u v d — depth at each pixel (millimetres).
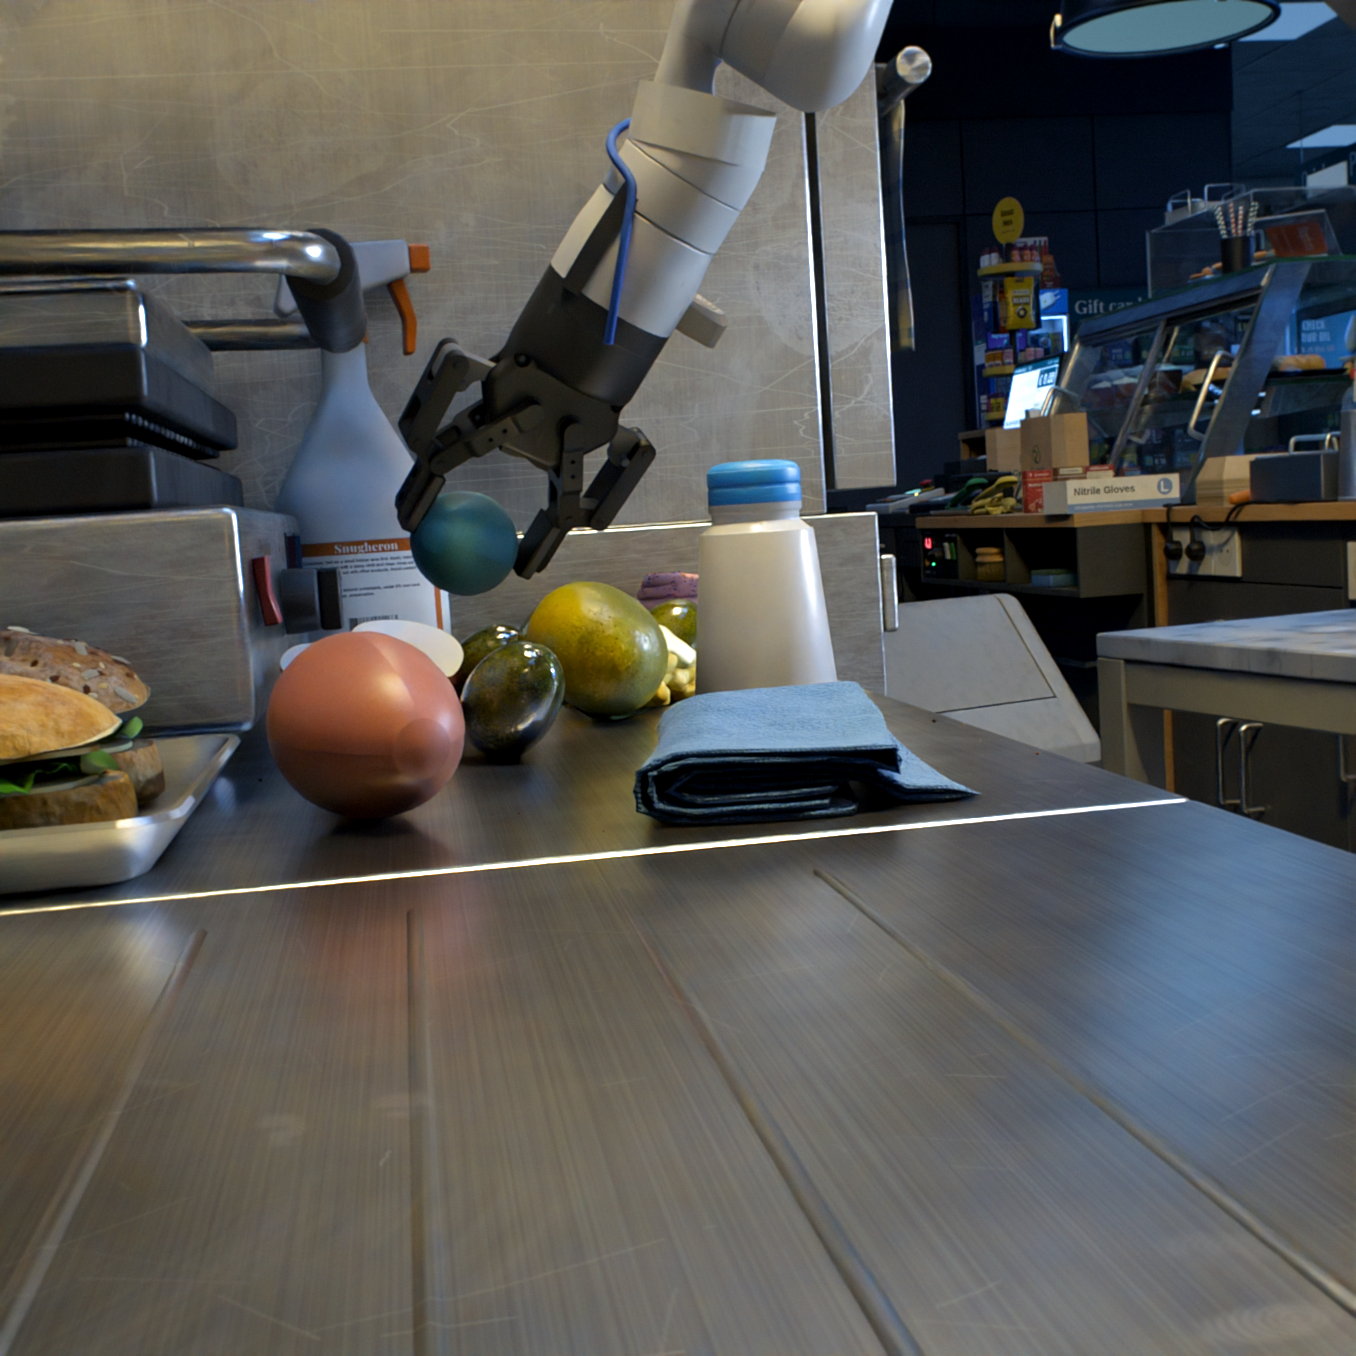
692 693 837
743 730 557
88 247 676
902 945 355
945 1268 205
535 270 1163
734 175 886
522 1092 278
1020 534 3573
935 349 6556
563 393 945
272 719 541
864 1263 207
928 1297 198
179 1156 259
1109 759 1201
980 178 6509
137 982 365
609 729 751
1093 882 400
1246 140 10079
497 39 1146
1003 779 552
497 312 1162
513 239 1159
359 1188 242
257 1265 219
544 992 337
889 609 1224
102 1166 257
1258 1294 193
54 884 465
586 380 916
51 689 495
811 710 601
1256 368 3236
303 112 1130
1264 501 2752
